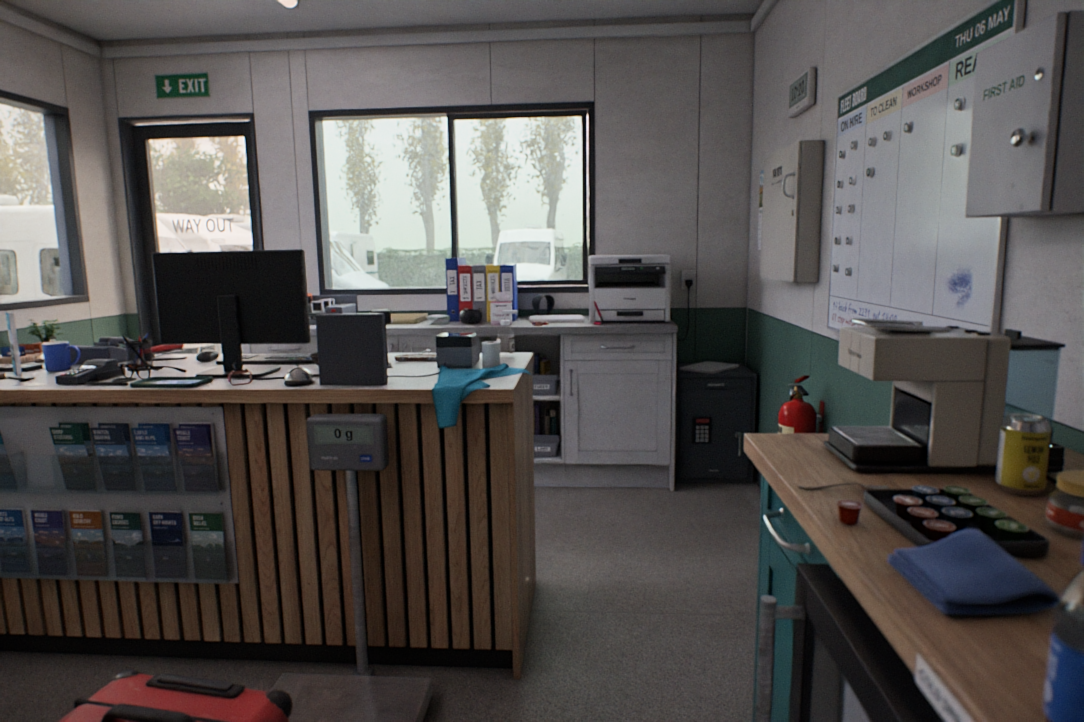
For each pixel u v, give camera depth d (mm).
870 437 1256
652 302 3672
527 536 2395
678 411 3819
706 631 2373
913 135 1945
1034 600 744
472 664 2187
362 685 1975
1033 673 634
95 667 2210
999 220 1529
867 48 2298
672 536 3164
